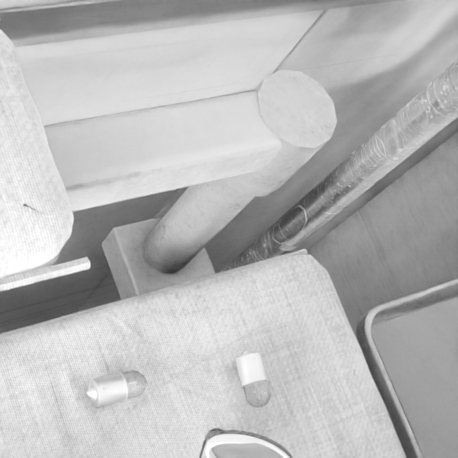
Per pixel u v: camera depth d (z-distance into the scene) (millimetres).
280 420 539
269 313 564
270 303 567
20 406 483
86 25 494
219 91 654
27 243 336
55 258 362
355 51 682
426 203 1086
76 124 405
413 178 1096
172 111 428
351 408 562
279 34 604
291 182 949
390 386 593
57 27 484
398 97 823
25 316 1045
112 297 1123
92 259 932
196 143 426
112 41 526
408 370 612
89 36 506
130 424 502
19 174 343
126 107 618
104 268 983
